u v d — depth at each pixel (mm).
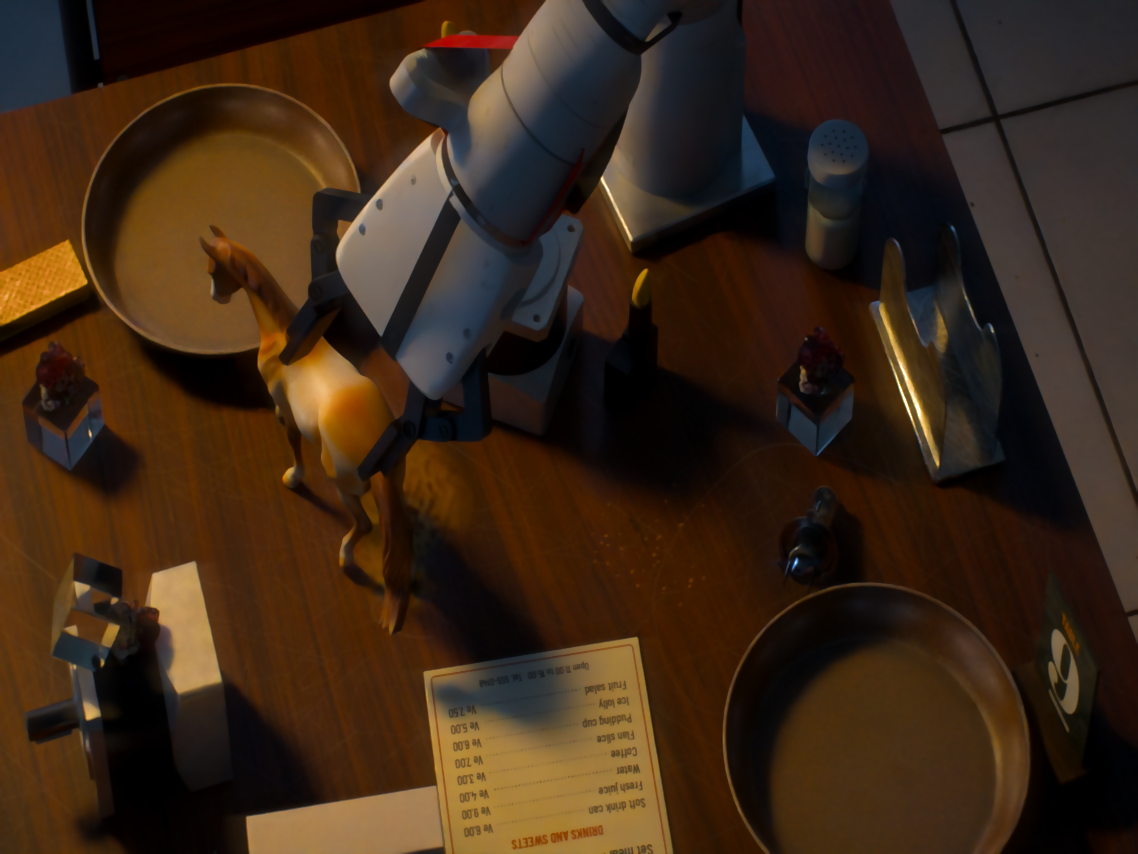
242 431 2392
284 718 2270
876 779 2243
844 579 2332
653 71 2411
